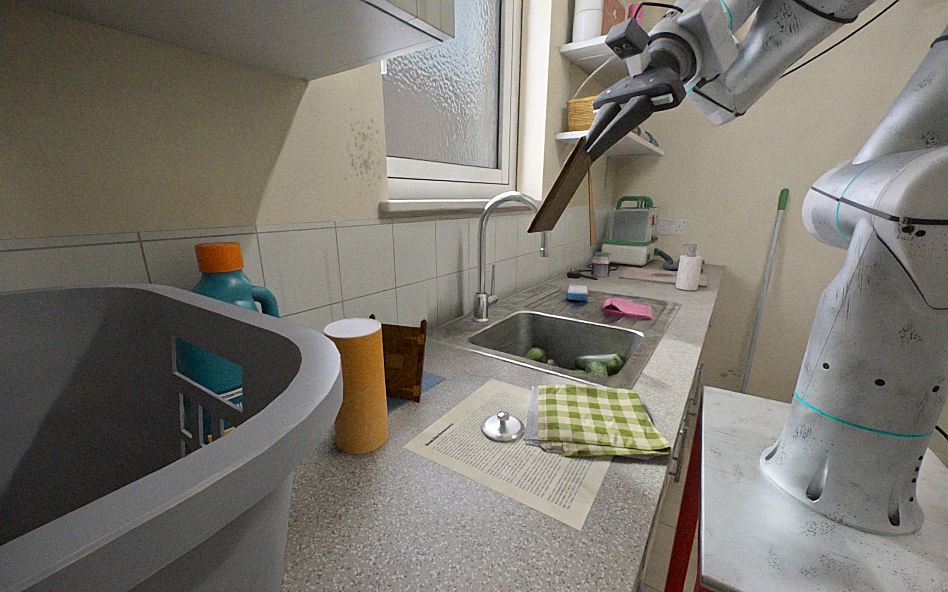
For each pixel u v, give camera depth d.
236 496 0.115
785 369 1.969
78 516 0.095
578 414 0.603
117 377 0.338
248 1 0.386
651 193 2.140
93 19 0.426
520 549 0.386
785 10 0.538
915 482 0.440
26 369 0.315
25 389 0.315
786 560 0.403
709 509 0.468
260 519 0.156
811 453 0.475
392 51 0.517
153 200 0.507
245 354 0.244
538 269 1.542
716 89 0.645
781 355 1.965
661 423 0.603
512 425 0.582
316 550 0.384
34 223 0.425
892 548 0.417
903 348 0.398
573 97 1.512
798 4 0.525
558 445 0.536
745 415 0.671
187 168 0.532
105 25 0.441
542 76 1.368
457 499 0.450
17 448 0.312
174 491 0.103
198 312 0.275
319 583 0.351
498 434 0.561
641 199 1.933
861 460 0.438
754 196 1.882
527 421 0.602
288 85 0.626
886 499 0.436
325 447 0.542
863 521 0.440
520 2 1.343
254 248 0.617
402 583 0.352
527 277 1.470
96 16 0.419
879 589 0.373
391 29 0.449
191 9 0.403
